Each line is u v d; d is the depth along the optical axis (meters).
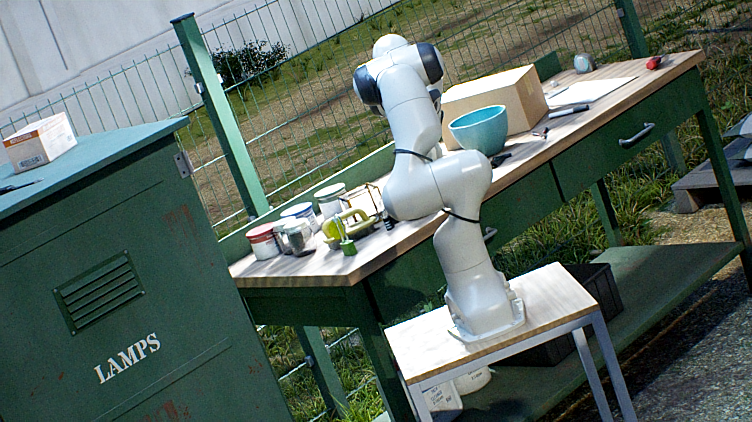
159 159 3.465
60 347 3.271
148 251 3.433
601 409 3.656
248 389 3.595
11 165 3.846
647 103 4.647
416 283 3.980
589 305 3.216
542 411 4.300
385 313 3.905
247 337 3.602
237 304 3.588
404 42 3.536
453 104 4.670
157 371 3.432
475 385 4.583
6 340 3.185
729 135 5.917
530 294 3.428
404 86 3.330
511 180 4.213
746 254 4.992
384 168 4.757
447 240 3.294
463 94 4.686
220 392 3.542
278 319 4.243
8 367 3.185
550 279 3.477
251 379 3.603
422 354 3.309
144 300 3.420
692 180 6.094
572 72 5.230
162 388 3.433
